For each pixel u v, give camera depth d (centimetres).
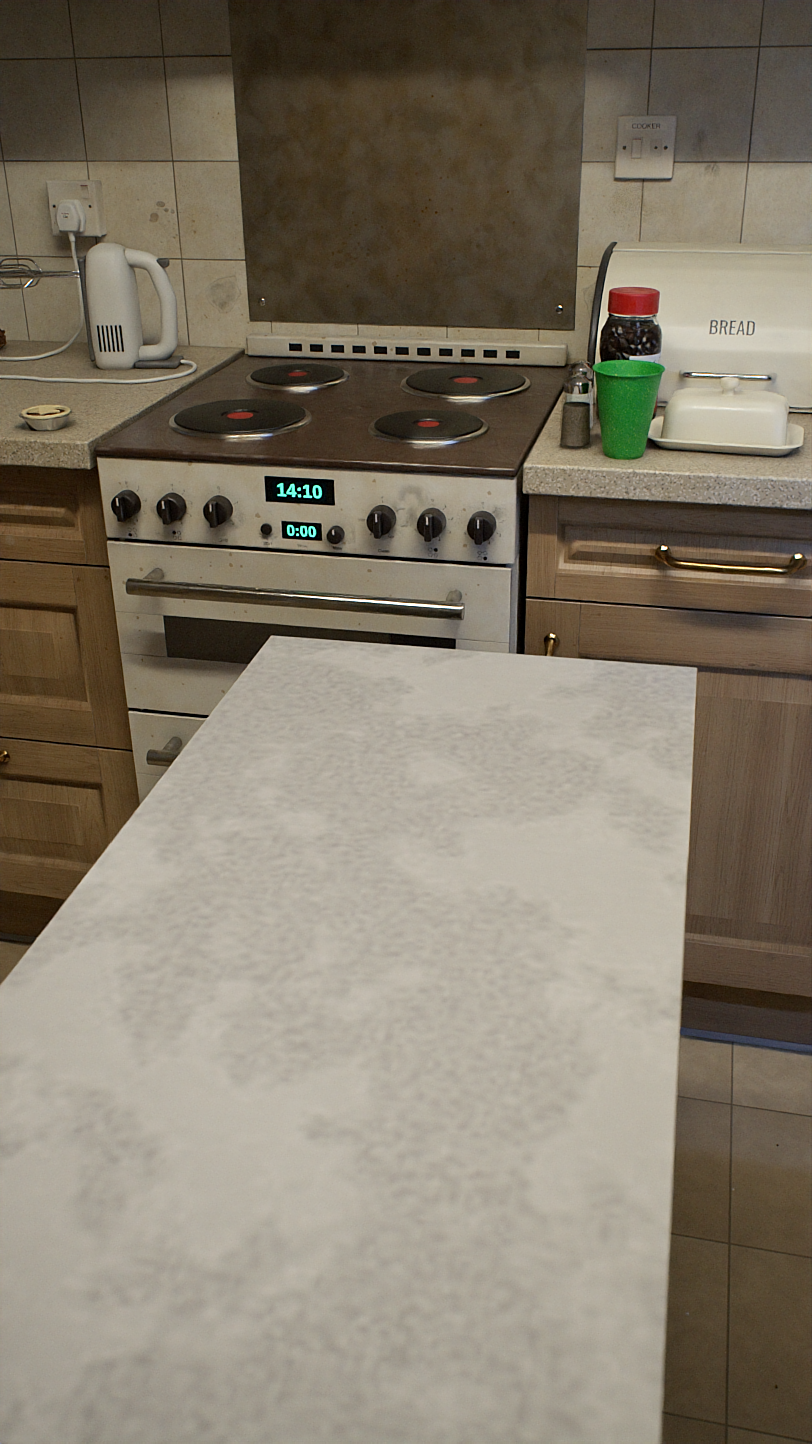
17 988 89.4
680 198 193.8
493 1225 70.8
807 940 180.0
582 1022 85.4
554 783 113.4
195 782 114.4
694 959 184.9
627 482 152.9
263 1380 62.7
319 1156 75.4
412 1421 60.7
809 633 159.5
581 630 166.3
